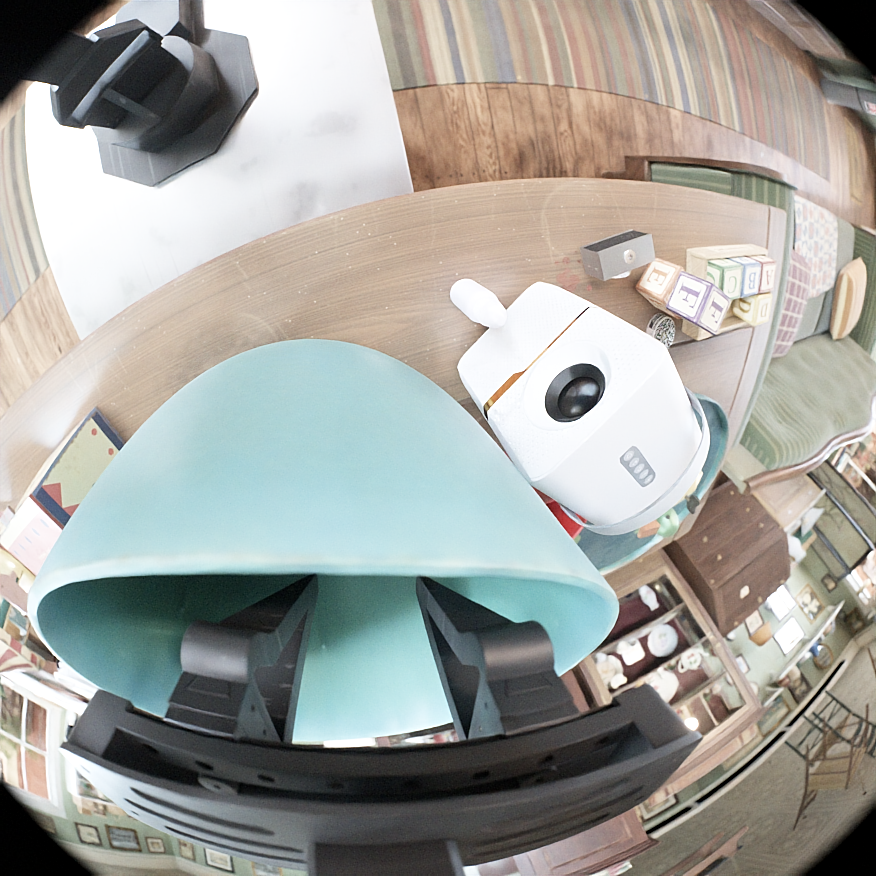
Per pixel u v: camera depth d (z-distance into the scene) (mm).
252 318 236
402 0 374
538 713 64
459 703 96
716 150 792
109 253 239
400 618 308
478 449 131
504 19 455
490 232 245
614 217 254
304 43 171
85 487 184
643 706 62
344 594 327
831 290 818
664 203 250
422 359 300
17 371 582
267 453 80
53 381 185
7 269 369
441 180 790
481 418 357
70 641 79
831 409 711
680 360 384
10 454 188
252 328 240
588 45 521
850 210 993
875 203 922
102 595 121
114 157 165
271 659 79
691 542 1990
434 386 187
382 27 435
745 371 441
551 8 419
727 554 1834
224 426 89
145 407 243
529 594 230
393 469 89
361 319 264
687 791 1901
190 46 93
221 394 109
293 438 88
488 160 776
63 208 166
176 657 175
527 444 202
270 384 116
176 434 86
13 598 175
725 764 1815
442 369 311
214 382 123
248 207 281
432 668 268
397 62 527
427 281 259
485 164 782
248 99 196
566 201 239
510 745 55
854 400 704
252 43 148
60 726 1230
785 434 685
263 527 59
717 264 264
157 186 221
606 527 200
